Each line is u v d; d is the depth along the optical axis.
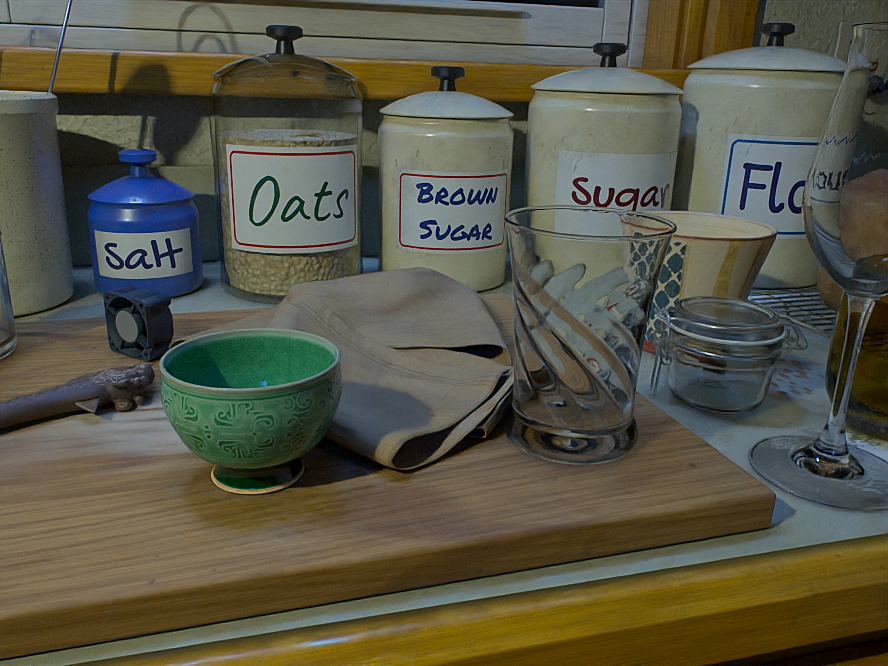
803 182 0.748
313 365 0.374
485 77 0.816
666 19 0.923
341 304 0.535
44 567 0.289
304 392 0.318
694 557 0.342
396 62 0.787
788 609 0.335
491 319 0.543
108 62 0.716
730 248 0.537
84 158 0.777
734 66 0.737
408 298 0.564
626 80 0.705
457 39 0.913
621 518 0.335
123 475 0.355
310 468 0.367
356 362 0.469
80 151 0.774
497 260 0.745
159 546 0.304
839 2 0.950
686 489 0.359
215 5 0.832
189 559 0.297
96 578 0.284
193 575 0.288
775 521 0.372
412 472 0.366
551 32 0.941
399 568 0.308
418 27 0.897
